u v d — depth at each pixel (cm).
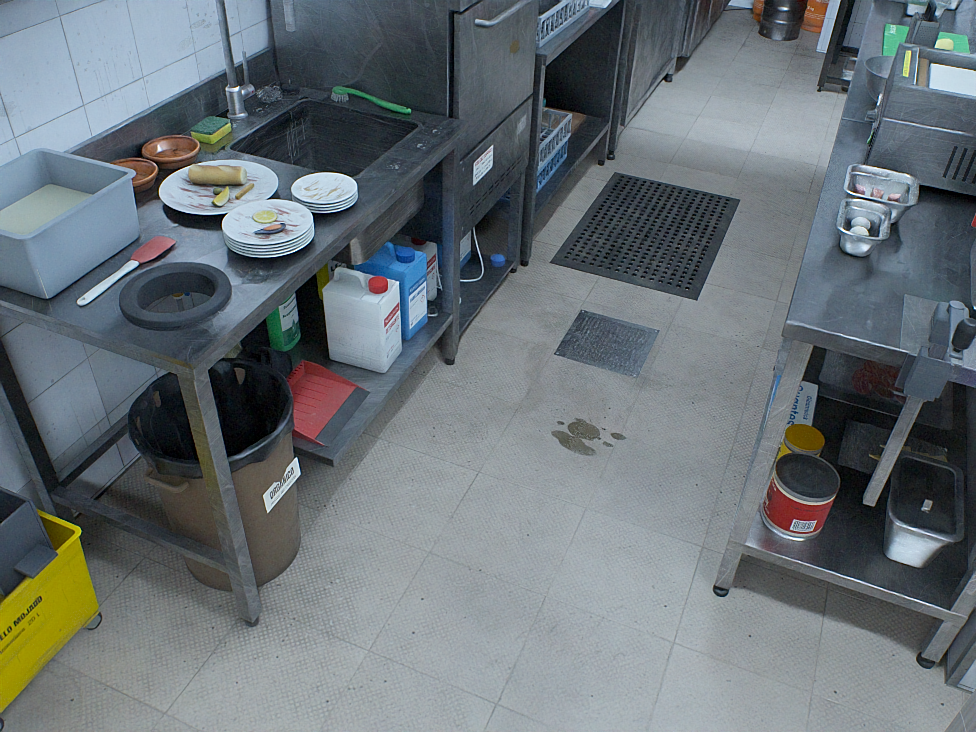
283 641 205.7
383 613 213.0
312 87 254.2
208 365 157.1
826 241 188.8
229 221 182.5
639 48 405.7
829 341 163.5
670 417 273.7
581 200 384.5
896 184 203.2
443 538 232.1
